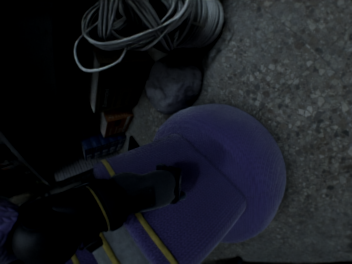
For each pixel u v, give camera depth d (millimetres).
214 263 832
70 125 1207
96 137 1187
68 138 1332
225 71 507
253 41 404
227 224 295
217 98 562
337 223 295
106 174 312
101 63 599
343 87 256
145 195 177
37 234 82
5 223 75
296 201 400
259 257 546
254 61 422
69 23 580
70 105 1030
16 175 841
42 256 77
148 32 272
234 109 490
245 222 370
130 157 371
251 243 572
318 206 343
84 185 1471
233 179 376
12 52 492
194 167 393
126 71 725
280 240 457
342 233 282
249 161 347
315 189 349
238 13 406
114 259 210
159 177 191
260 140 386
